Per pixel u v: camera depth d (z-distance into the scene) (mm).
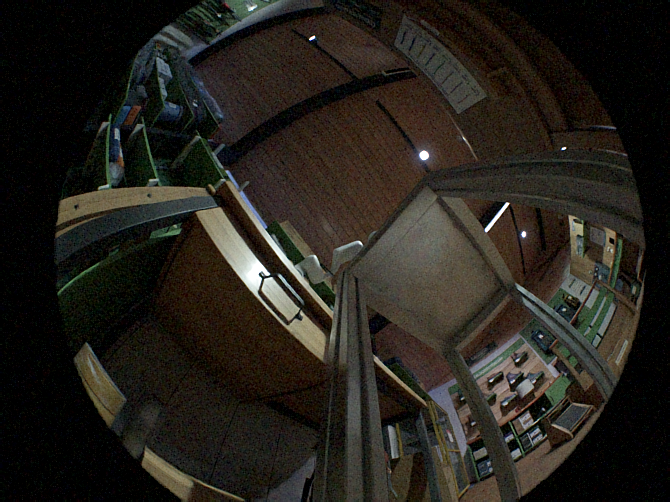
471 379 348
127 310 287
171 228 654
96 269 92
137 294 322
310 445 601
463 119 734
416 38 420
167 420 195
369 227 1999
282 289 407
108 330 163
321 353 382
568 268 2079
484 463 738
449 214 385
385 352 2339
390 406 642
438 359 2634
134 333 280
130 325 257
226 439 334
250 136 1366
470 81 456
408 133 1910
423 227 396
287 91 1514
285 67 1409
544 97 192
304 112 1567
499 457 112
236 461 275
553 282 2303
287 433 576
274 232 1253
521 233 2490
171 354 394
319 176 1797
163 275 303
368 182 1915
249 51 1172
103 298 131
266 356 374
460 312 472
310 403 631
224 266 295
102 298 126
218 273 306
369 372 172
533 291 2659
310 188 1799
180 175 825
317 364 369
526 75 185
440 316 474
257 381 415
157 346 354
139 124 253
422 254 416
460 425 1744
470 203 2264
